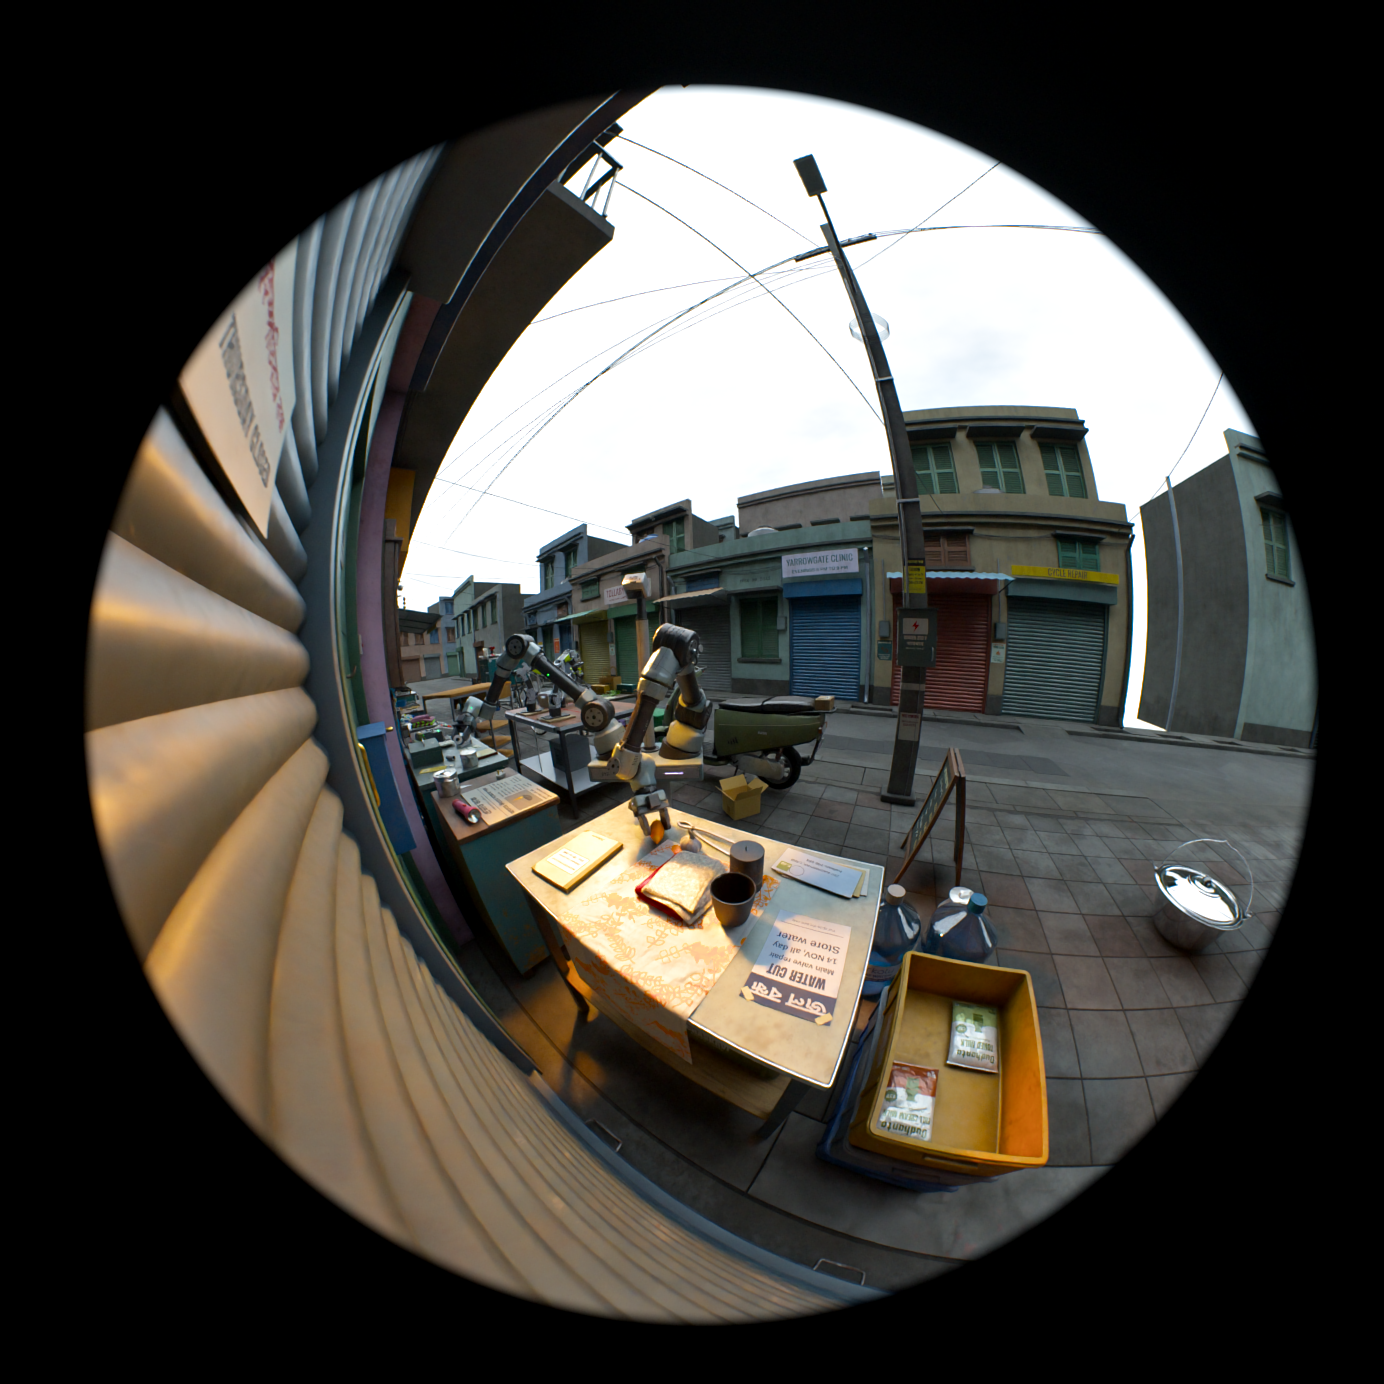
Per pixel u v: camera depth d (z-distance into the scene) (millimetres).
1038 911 864
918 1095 271
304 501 170
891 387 1519
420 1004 204
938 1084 288
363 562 660
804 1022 306
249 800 79
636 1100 500
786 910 539
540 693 2800
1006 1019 345
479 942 1022
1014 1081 193
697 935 491
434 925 762
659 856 736
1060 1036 319
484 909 843
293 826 119
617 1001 454
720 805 2438
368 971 135
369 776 419
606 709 1231
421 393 849
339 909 161
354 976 113
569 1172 125
